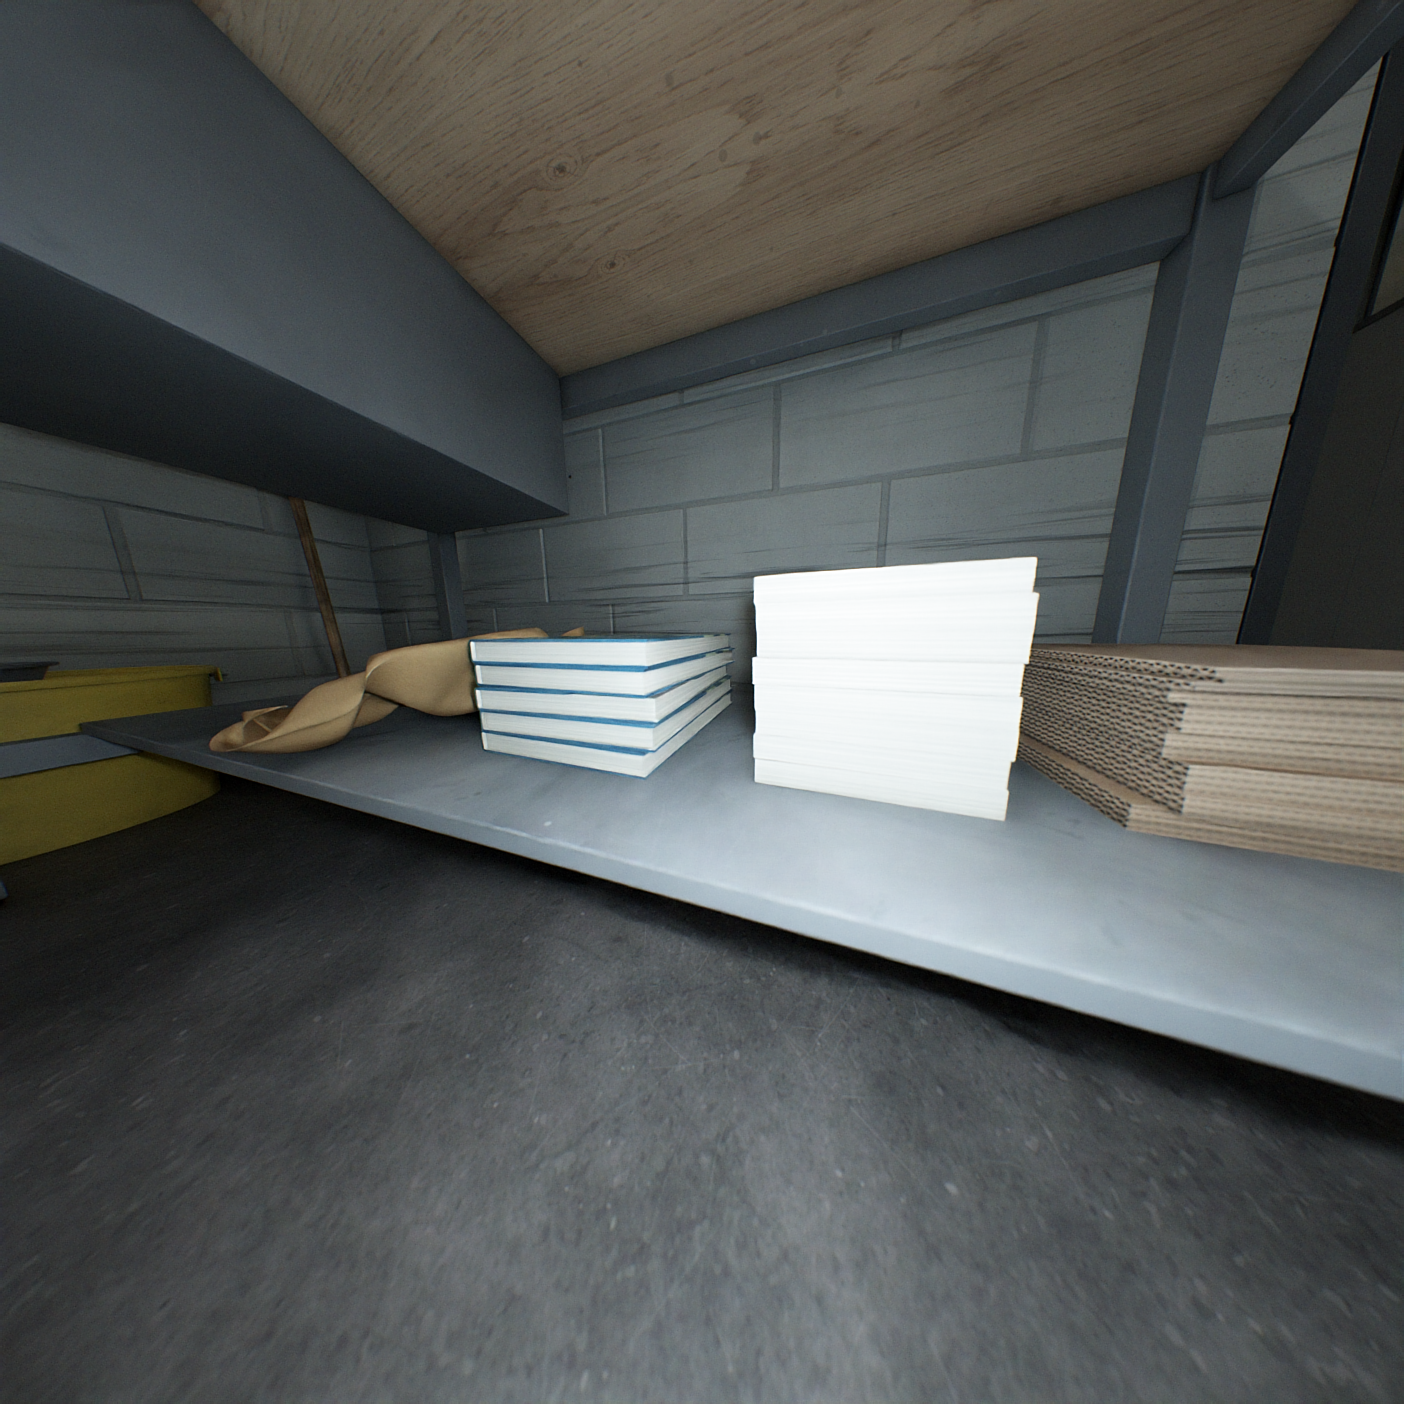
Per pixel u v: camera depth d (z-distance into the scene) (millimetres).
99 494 628
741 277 456
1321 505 940
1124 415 458
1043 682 257
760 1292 152
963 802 188
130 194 232
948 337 508
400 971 298
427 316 412
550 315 508
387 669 279
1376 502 847
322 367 326
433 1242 166
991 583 169
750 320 513
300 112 306
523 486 558
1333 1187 179
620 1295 152
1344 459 902
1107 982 100
